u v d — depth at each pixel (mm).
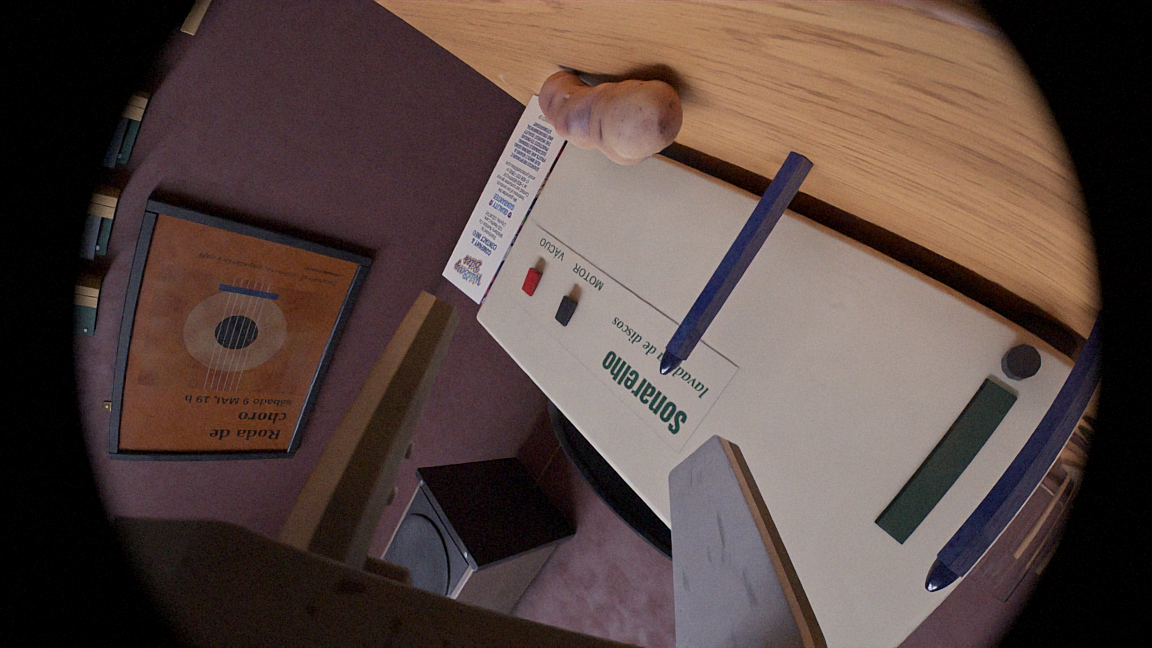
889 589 181
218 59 661
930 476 180
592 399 298
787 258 234
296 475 1267
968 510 168
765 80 147
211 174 754
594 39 199
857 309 209
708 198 268
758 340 237
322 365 1113
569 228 336
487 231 433
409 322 77
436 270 1216
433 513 757
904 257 235
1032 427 158
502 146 1140
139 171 661
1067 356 156
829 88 128
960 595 499
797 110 154
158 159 676
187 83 646
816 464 210
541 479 935
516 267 366
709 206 267
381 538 1263
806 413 217
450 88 971
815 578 201
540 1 187
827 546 201
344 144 892
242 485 1154
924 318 191
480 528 741
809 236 228
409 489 1206
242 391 1010
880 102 117
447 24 320
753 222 201
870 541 190
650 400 271
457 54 423
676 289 272
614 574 804
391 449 55
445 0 259
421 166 1030
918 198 158
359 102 865
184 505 1054
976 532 136
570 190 341
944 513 174
